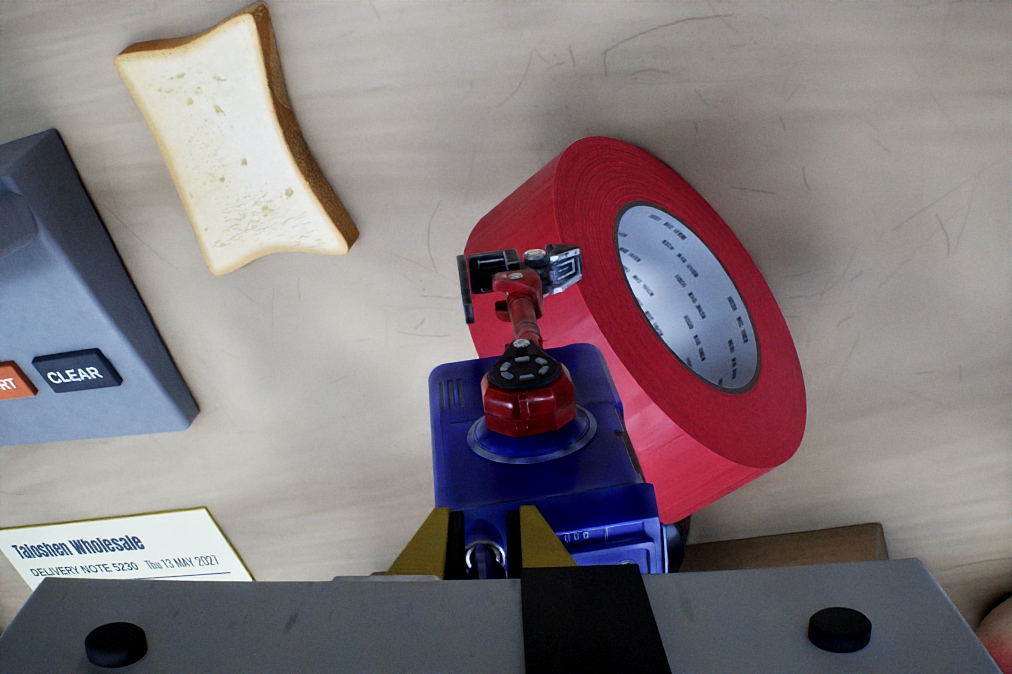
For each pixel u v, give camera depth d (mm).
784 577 114
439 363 561
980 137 430
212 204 518
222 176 508
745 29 429
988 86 417
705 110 453
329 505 640
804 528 569
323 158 507
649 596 112
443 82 472
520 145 481
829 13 417
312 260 542
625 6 435
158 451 650
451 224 512
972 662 96
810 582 113
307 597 112
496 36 455
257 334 578
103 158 536
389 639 105
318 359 578
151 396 593
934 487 535
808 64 431
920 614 105
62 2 489
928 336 488
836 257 477
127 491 680
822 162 453
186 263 562
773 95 442
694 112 454
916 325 486
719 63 440
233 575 698
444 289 534
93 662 99
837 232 470
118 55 483
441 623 107
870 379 508
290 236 518
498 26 452
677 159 468
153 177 535
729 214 477
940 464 526
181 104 490
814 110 441
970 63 414
